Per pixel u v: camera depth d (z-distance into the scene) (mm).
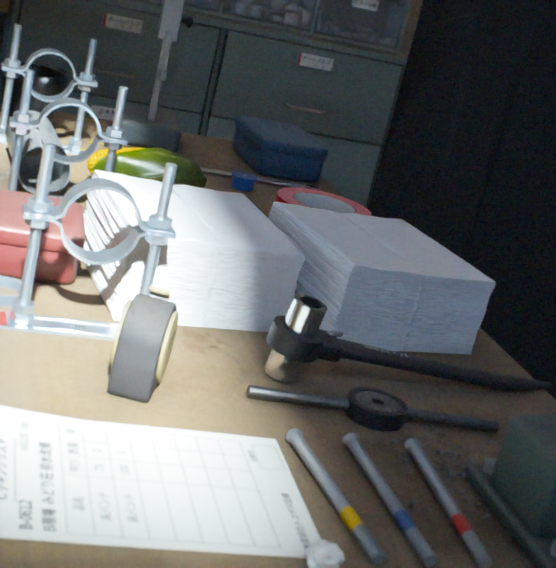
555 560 695
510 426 759
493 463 793
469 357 1050
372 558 662
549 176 1470
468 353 1055
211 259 944
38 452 697
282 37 3231
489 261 1522
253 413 825
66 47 3081
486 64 1459
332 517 706
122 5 3081
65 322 901
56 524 626
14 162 1133
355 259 978
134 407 789
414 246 1087
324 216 1107
